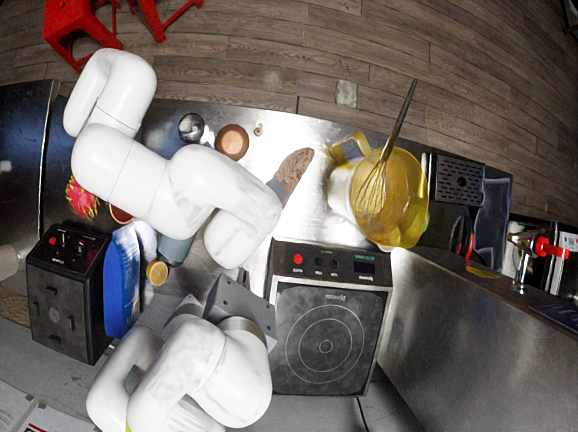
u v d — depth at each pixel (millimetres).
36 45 1278
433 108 1671
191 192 349
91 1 1309
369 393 887
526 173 1837
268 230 422
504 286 493
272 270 740
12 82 1279
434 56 1632
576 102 1877
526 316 354
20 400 467
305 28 1521
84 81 454
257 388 281
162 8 1397
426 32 1606
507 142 1778
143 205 343
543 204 1904
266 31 1498
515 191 1836
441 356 563
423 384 605
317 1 1506
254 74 1522
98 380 374
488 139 1751
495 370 397
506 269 1399
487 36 1663
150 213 352
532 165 1840
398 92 1631
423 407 582
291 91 1558
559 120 1852
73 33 1323
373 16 1556
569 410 218
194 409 302
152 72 384
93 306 623
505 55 1701
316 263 763
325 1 1511
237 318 372
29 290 565
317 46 1543
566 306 362
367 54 1582
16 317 798
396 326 783
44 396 533
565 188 1941
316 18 1520
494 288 473
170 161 361
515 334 371
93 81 460
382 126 1644
